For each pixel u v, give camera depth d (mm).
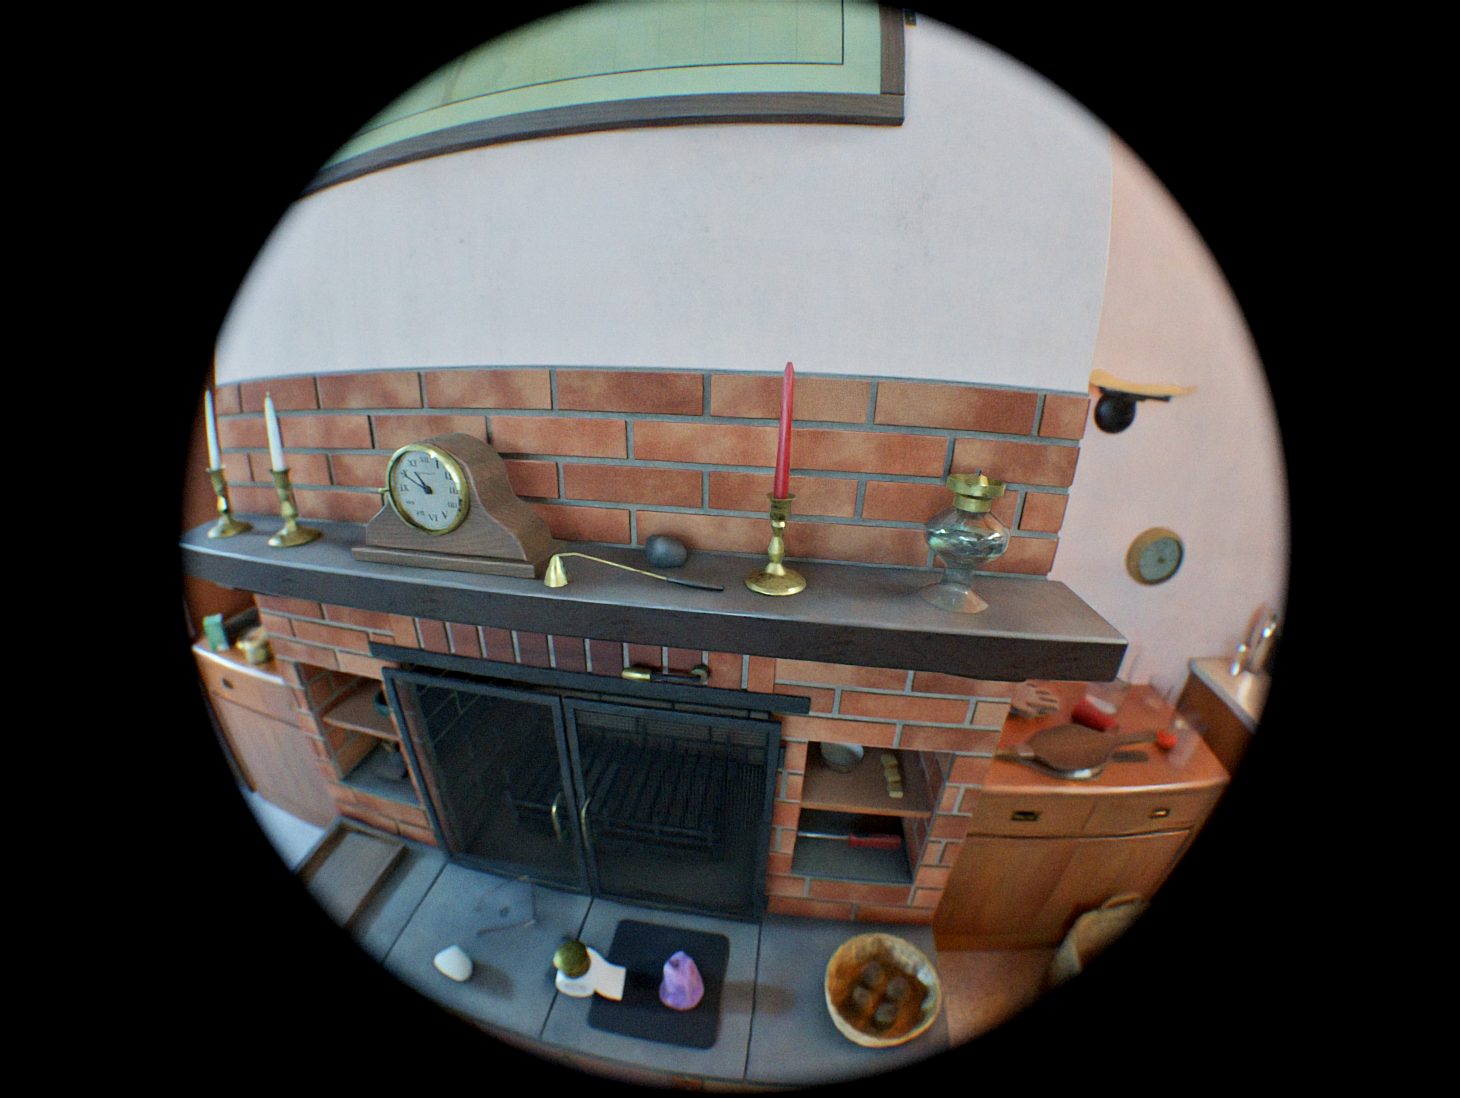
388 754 1250
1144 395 1096
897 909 1071
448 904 1073
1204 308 1065
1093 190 575
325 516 901
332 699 1184
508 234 693
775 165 624
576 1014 868
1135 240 1046
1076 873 1173
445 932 1001
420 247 713
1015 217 606
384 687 1034
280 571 719
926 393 695
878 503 759
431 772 1065
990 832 1147
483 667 960
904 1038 769
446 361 772
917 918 1076
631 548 838
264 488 902
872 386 707
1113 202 1024
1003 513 739
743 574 746
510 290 722
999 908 1247
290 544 777
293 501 902
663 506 810
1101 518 1291
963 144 583
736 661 888
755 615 633
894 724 894
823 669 870
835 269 661
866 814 1226
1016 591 718
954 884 1226
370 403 807
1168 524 1268
